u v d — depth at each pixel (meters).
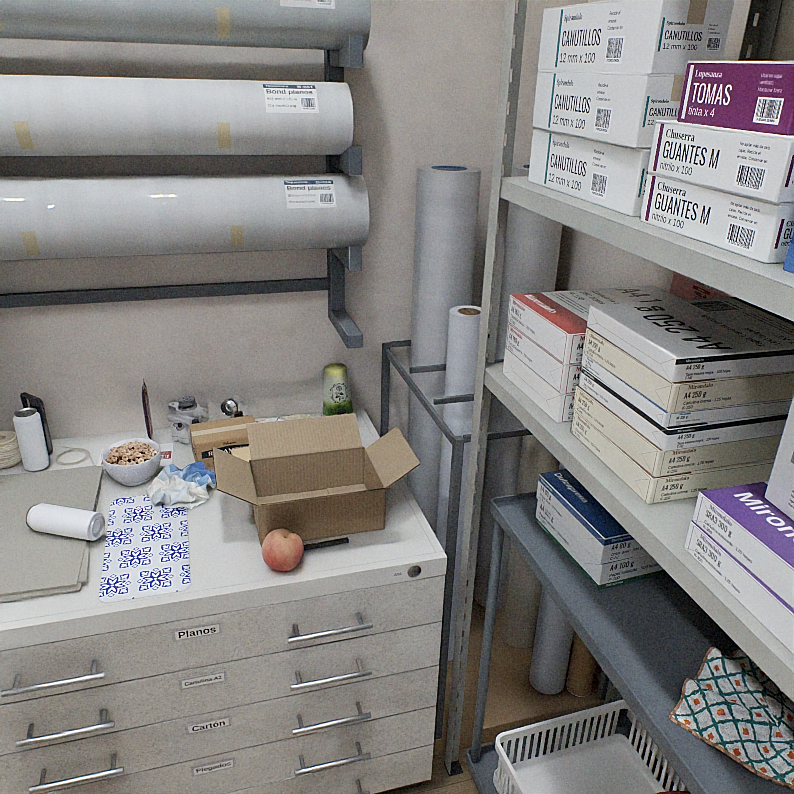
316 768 1.548
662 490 0.949
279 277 1.849
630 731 1.739
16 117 1.360
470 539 1.572
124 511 1.566
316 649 1.461
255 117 1.479
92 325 1.766
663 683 1.027
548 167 1.132
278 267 1.837
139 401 1.881
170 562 1.413
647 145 0.901
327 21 1.452
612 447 1.023
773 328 0.976
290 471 1.622
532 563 1.257
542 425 1.156
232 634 1.384
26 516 1.445
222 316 1.849
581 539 1.226
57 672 1.306
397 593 1.460
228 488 1.414
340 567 1.417
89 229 1.468
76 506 1.553
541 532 1.353
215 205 1.524
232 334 1.877
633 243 0.874
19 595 1.306
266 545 1.372
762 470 0.987
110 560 1.413
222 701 1.448
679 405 0.893
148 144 1.459
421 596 1.482
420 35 1.702
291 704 1.505
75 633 1.282
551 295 1.276
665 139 0.847
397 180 1.831
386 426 2.094
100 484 1.657
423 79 1.746
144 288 1.737
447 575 1.640
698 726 0.956
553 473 1.339
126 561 1.412
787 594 0.718
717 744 0.922
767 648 0.724
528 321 1.217
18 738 1.343
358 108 1.731
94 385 1.830
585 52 0.994
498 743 1.606
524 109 1.848
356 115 1.736
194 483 1.645
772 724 0.944
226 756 1.515
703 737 0.941
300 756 1.573
